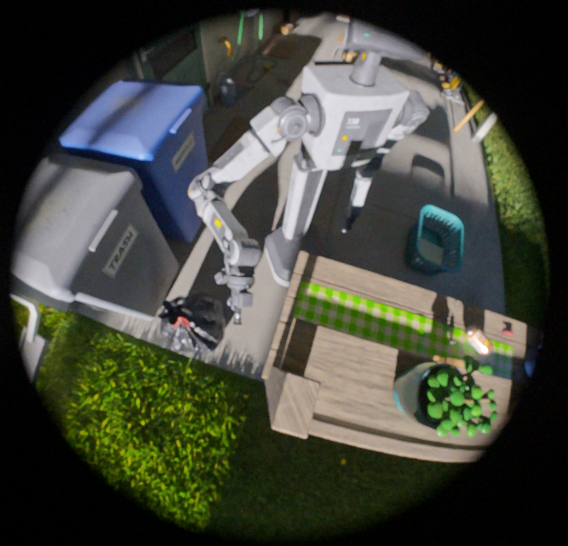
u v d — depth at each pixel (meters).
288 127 0.615
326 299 0.927
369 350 0.447
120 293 1.126
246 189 2.132
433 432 0.399
